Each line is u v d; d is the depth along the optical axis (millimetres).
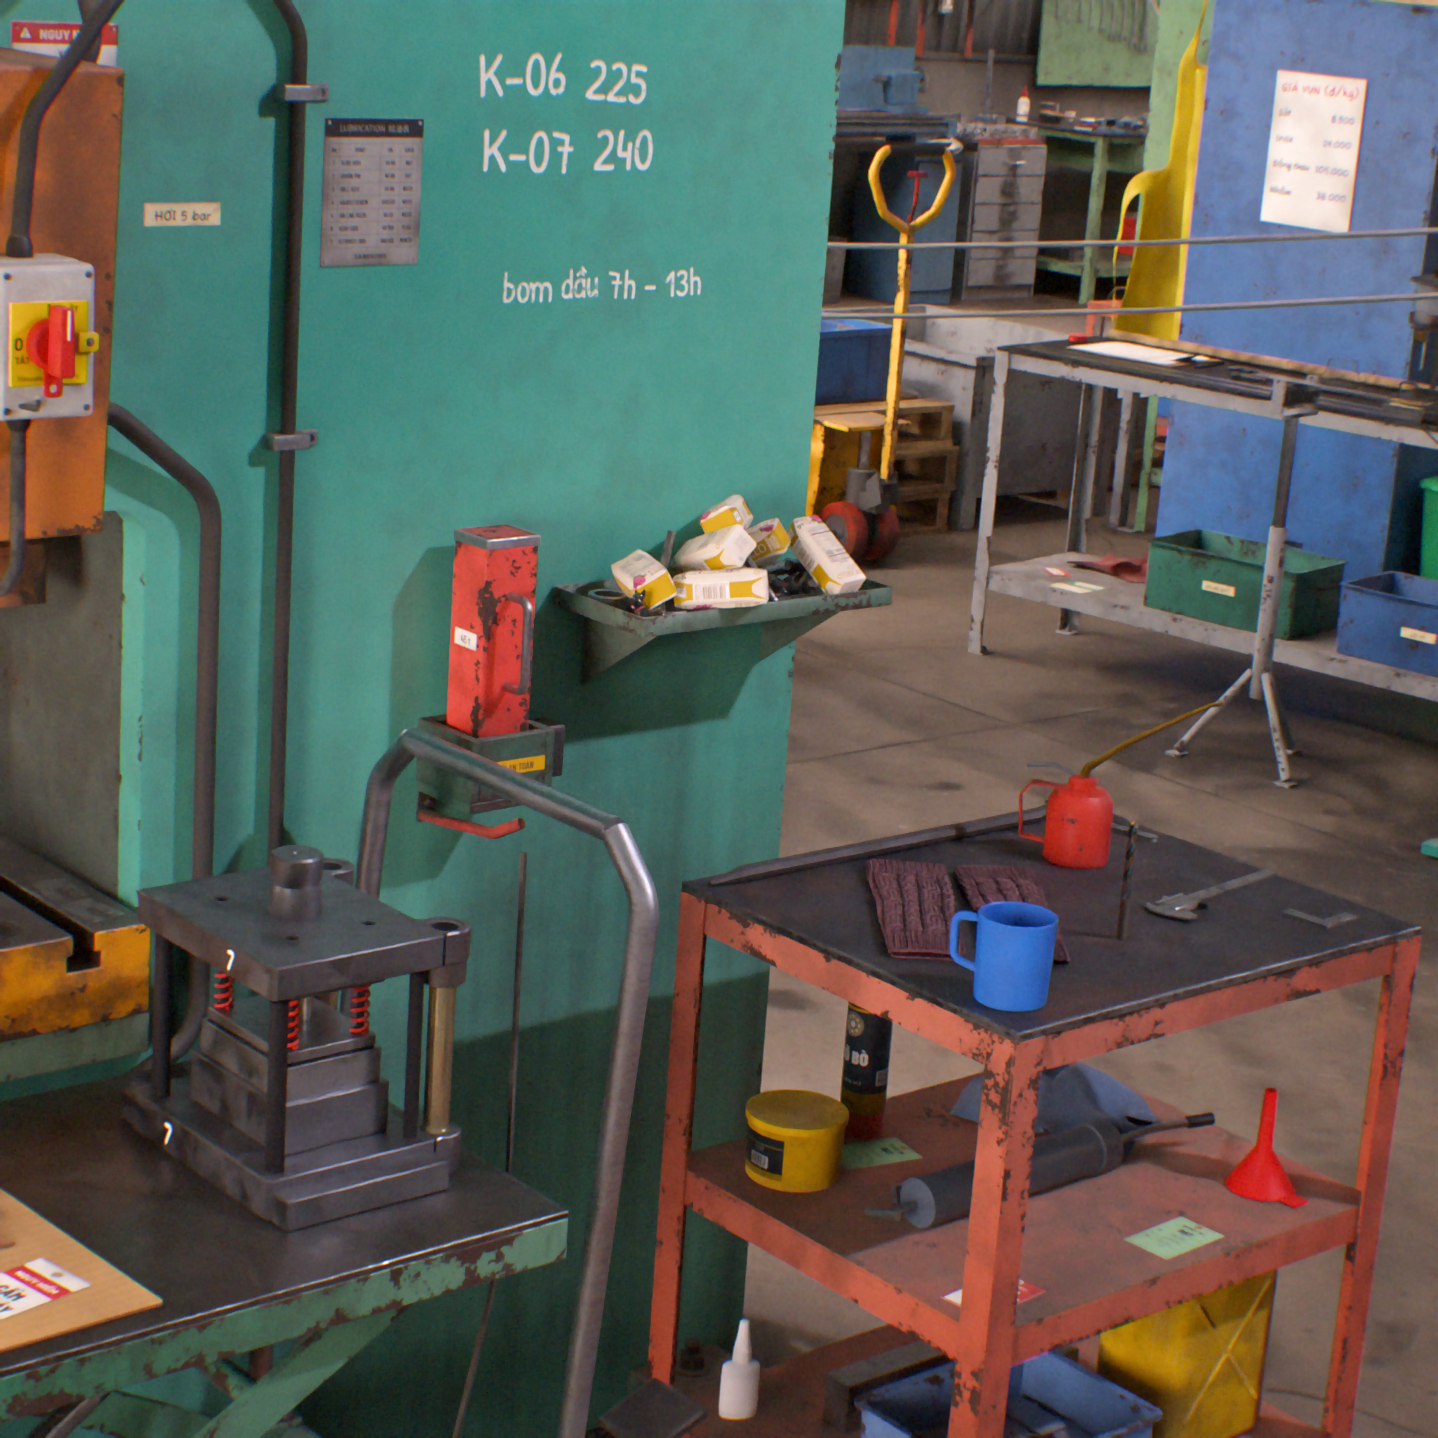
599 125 3218
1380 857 6265
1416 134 7689
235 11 2902
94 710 3113
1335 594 7285
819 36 3386
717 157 3334
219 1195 2790
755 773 3611
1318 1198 3388
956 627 8019
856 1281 3145
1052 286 15646
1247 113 8102
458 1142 2873
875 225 14577
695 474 3430
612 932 3525
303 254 3020
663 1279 3399
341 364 3082
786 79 3371
